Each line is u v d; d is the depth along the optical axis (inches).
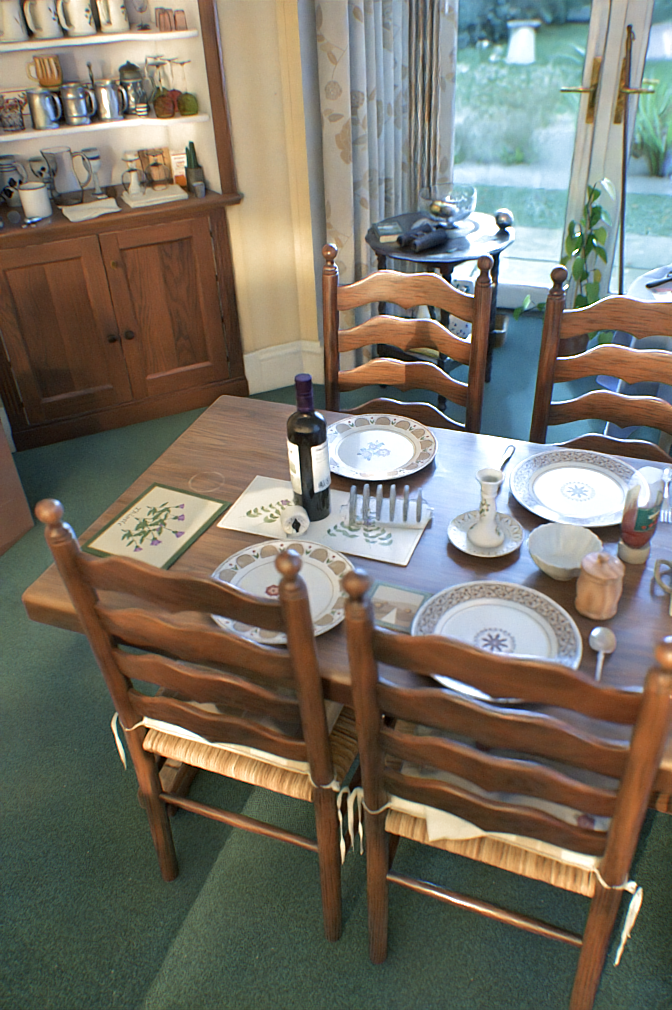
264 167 125.03
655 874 72.08
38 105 112.51
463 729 45.88
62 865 75.00
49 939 69.83
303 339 142.56
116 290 124.72
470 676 42.66
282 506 66.14
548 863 53.81
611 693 40.55
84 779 82.11
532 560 59.89
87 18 110.56
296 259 134.56
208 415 78.55
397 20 131.61
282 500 66.79
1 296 118.65
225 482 69.47
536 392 80.60
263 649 49.81
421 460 69.51
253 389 143.02
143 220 121.08
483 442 72.76
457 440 73.20
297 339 142.42
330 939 68.26
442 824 54.71
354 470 69.09
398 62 134.87
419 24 135.39
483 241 124.24
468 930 68.86
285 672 50.66
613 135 142.77
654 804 69.26
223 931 69.64
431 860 73.80
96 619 54.53
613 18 133.27
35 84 119.13
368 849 59.15
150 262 125.07
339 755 61.15
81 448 131.61
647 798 45.09
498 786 48.15
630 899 70.43
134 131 127.79
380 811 56.04
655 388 106.24
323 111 121.87
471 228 129.19
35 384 127.25
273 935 69.19
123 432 135.03
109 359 129.84
